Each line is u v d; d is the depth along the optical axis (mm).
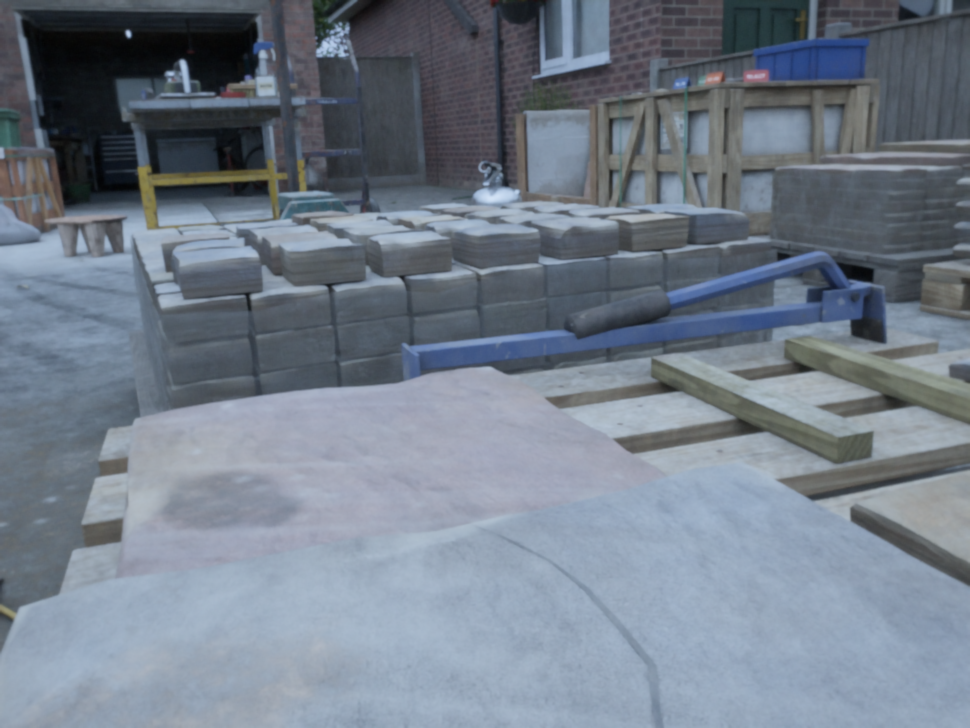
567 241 1196
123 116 3458
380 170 12156
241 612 257
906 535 349
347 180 12024
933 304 2538
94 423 1823
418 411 585
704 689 213
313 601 261
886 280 2729
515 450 505
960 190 2469
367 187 5135
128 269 4319
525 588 264
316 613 254
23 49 9097
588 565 276
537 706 209
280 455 518
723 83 3406
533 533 301
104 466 779
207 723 208
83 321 2981
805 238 3141
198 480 484
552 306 1194
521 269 1161
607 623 243
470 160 10507
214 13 9354
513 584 266
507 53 9003
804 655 225
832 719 201
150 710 214
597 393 932
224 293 1018
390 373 1114
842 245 2963
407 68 11972
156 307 1194
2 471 1563
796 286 3076
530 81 8544
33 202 6617
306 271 1057
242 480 481
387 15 13263
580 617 247
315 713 210
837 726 198
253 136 12925
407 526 414
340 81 11683
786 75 3716
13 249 5542
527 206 1580
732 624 241
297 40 10045
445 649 234
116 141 14768
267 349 1038
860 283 1083
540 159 5567
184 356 1001
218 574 283
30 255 5147
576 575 270
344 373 1086
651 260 1249
